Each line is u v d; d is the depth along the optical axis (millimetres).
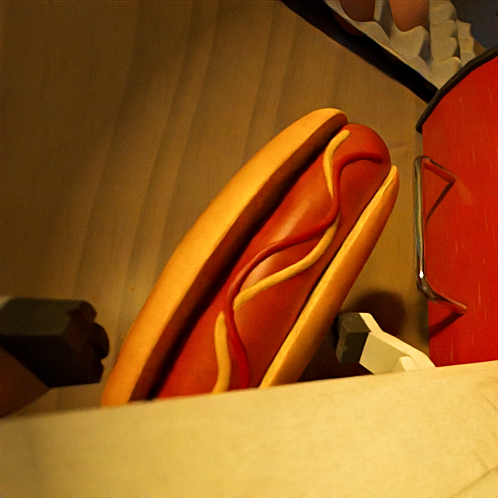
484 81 156
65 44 87
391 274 180
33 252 77
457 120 169
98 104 90
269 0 141
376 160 79
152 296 51
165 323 50
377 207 82
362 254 85
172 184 106
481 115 155
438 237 178
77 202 84
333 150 70
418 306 192
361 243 82
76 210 84
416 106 221
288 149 61
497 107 149
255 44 133
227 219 55
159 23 105
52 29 86
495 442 60
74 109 86
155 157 101
